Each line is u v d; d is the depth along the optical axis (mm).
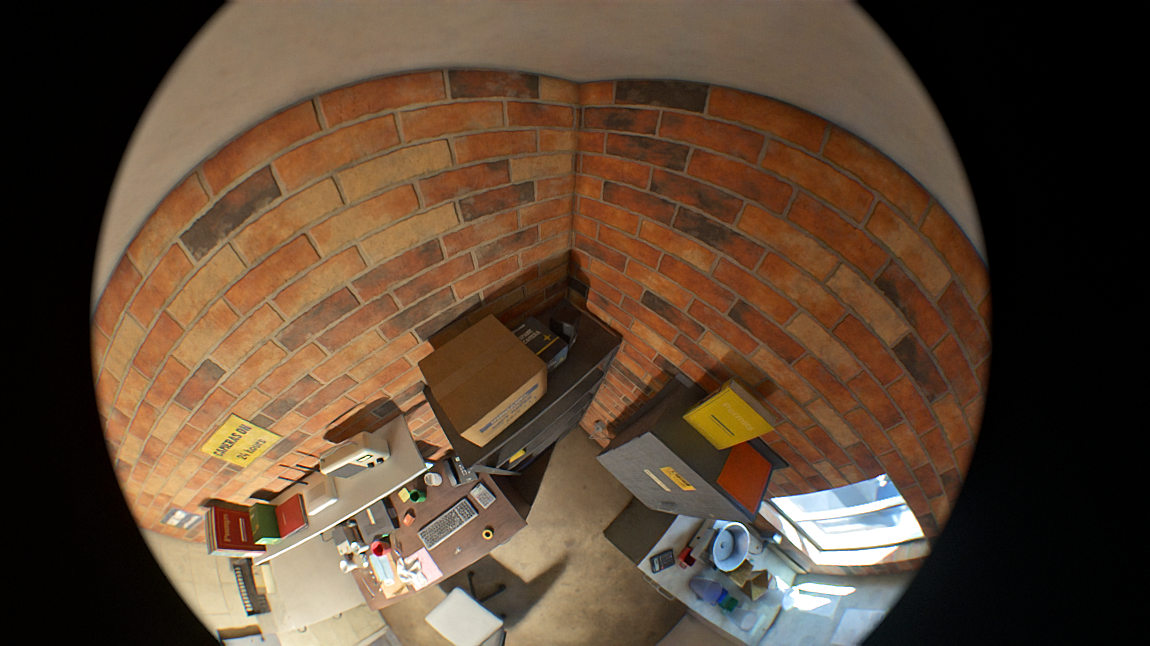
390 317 496
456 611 625
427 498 1015
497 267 663
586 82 373
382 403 626
